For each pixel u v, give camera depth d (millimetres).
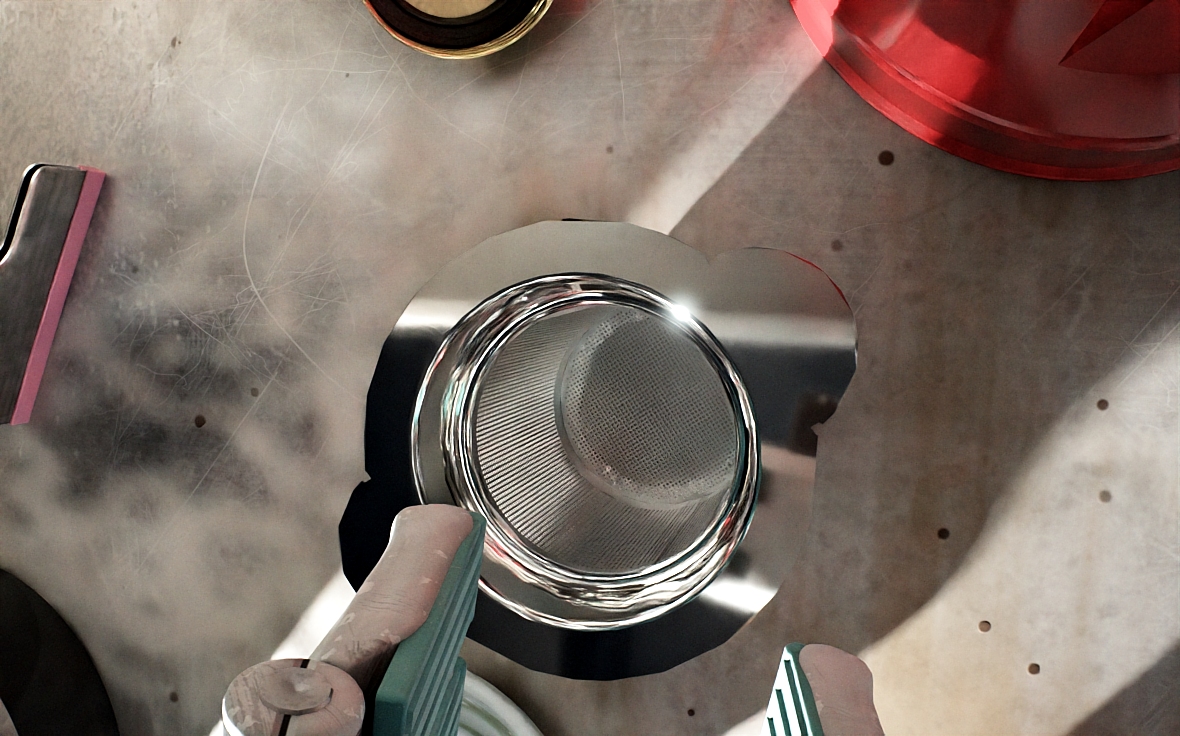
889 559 261
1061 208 243
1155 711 244
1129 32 187
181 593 323
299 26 296
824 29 242
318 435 304
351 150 295
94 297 324
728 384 200
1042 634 251
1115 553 245
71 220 315
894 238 254
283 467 309
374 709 111
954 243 250
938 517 256
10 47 328
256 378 309
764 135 262
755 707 273
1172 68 186
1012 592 252
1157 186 236
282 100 300
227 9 303
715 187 266
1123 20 187
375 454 205
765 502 184
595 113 274
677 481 274
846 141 256
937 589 258
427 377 201
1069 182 242
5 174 332
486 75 281
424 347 201
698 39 264
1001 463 251
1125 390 241
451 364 207
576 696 288
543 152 278
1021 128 212
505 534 216
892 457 259
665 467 275
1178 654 242
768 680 272
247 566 315
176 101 310
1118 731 247
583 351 278
